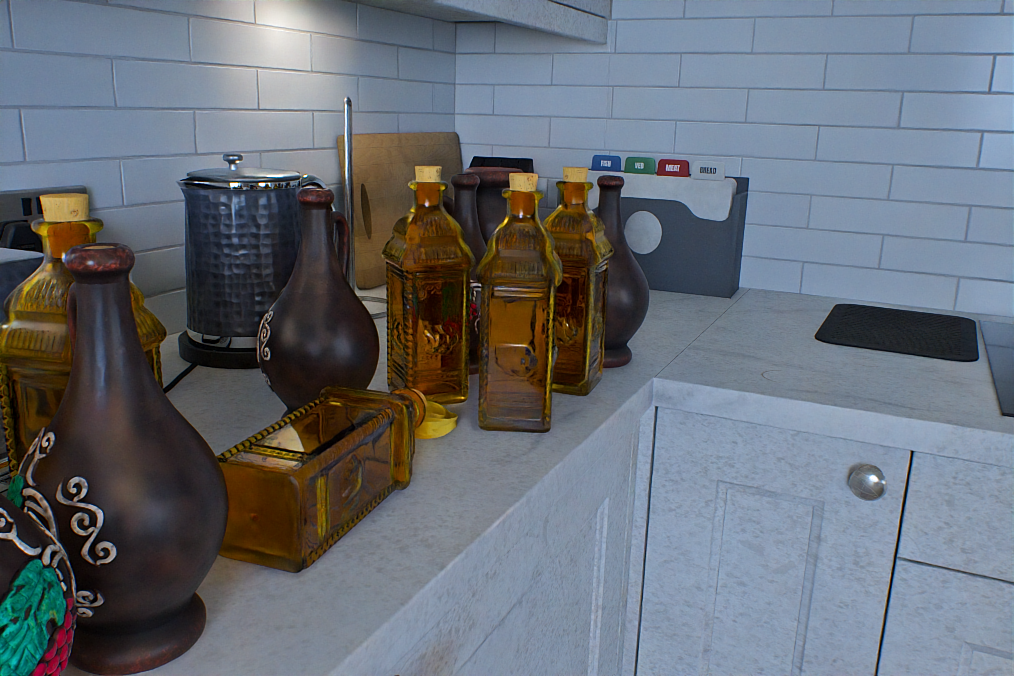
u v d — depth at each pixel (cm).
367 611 55.2
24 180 96.3
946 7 138.8
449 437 84.9
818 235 155.3
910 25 141.7
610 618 110.8
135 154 109.6
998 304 145.0
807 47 149.2
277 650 51.0
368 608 55.5
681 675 116.0
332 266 80.6
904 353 119.9
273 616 54.3
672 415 108.4
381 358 110.9
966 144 141.9
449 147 176.8
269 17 128.0
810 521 104.5
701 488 108.8
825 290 156.8
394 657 55.4
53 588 37.6
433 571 60.2
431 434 82.9
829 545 103.2
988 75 138.3
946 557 97.5
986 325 136.6
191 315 106.5
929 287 149.1
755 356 116.7
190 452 47.8
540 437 85.6
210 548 48.5
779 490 104.4
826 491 101.9
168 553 45.7
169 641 48.9
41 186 98.3
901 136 145.8
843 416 97.2
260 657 50.3
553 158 174.3
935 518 97.1
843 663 105.6
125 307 46.0
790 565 106.8
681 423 108.1
